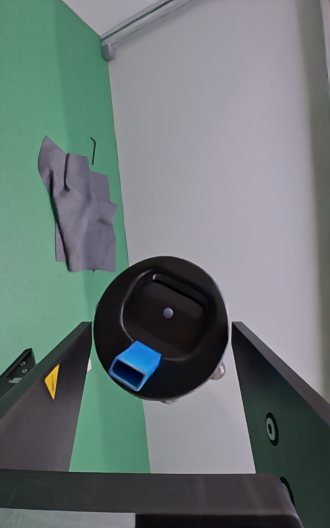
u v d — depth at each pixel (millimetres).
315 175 544
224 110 616
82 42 660
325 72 515
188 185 679
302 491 55
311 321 578
